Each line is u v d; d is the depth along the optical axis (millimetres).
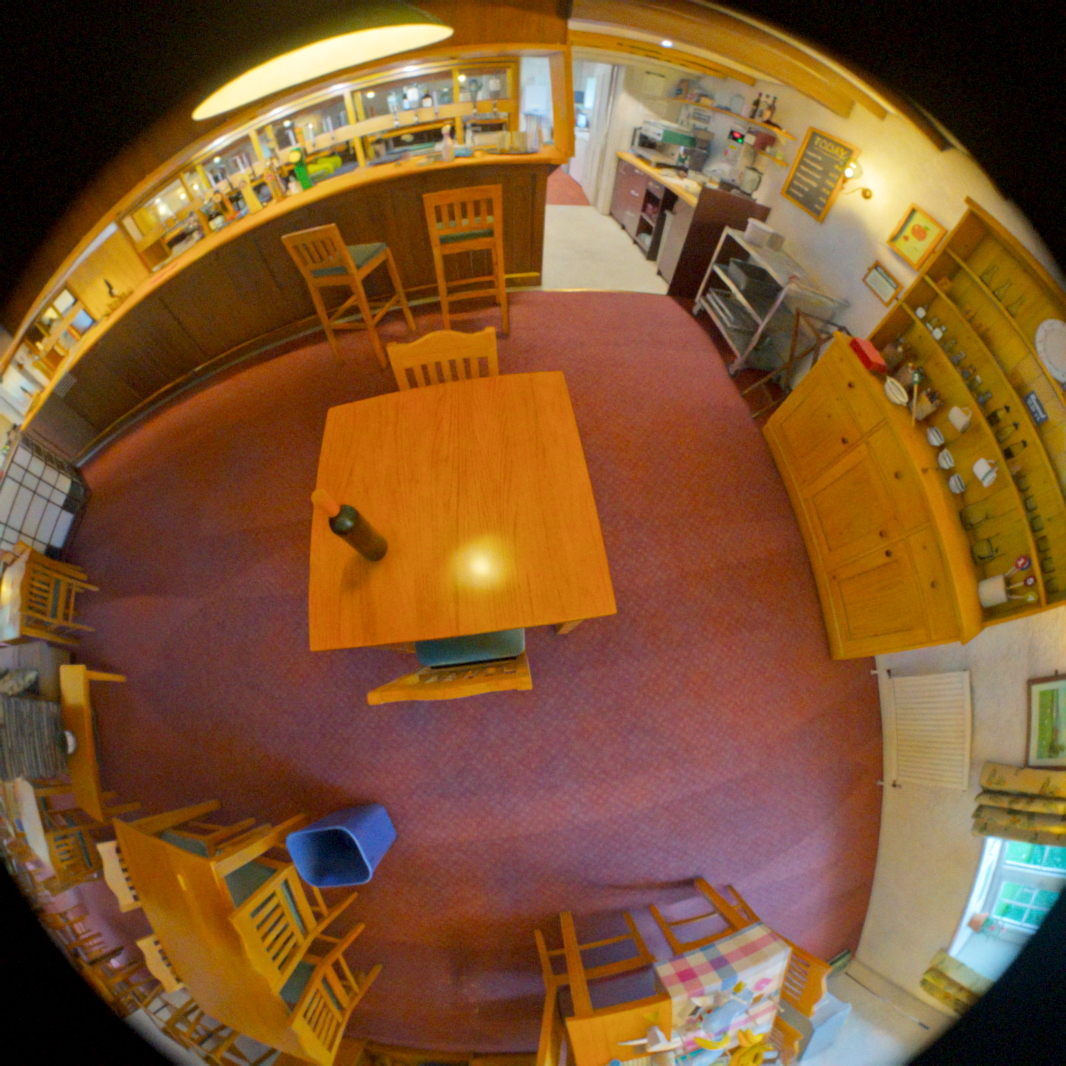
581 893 1283
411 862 1291
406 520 913
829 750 1471
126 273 1105
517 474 958
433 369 1086
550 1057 490
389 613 851
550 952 1038
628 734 1492
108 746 1191
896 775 1257
